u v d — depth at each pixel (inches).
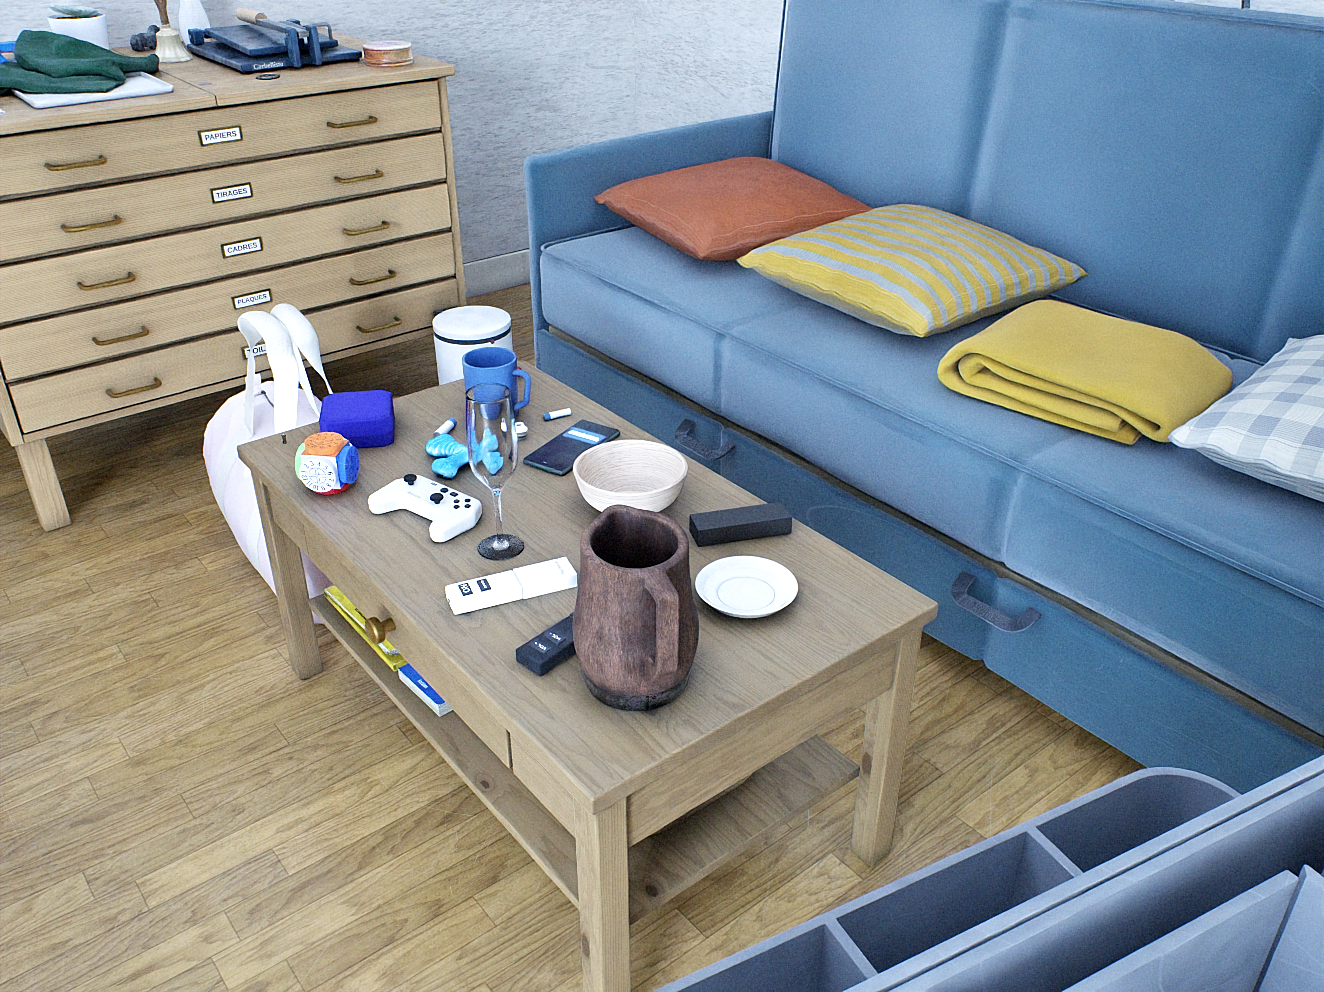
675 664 42.92
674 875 51.76
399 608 51.71
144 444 100.58
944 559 68.85
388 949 55.23
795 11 100.23
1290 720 55.89
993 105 87.15
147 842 61.05
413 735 68.29
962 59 88.13
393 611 52.39
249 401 81.76
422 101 92.37
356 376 113.13
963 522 66.56
